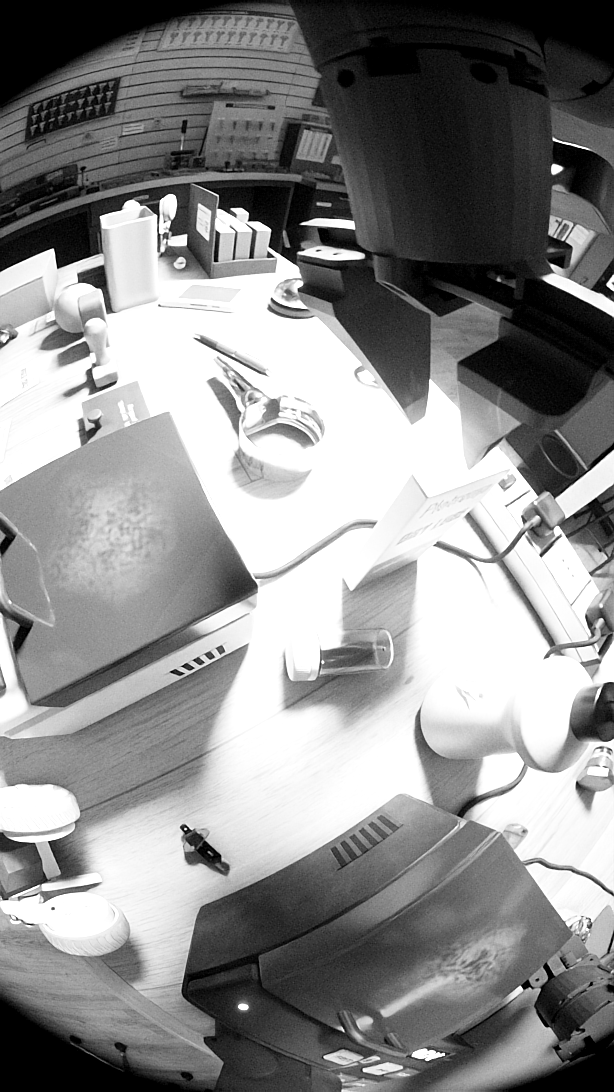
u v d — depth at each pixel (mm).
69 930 58
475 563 329
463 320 2438
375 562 231
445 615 297
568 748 133
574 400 64
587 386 62
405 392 145
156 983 88
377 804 218
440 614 297
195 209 399
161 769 192
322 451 339
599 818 239
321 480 324
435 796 228
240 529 283
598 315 54
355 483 332
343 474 333
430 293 79
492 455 189
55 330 334
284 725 229
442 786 233
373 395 396
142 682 164
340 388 387
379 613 283
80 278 356
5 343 304
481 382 73
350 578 275
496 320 2710
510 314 63
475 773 243
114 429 272
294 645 219
